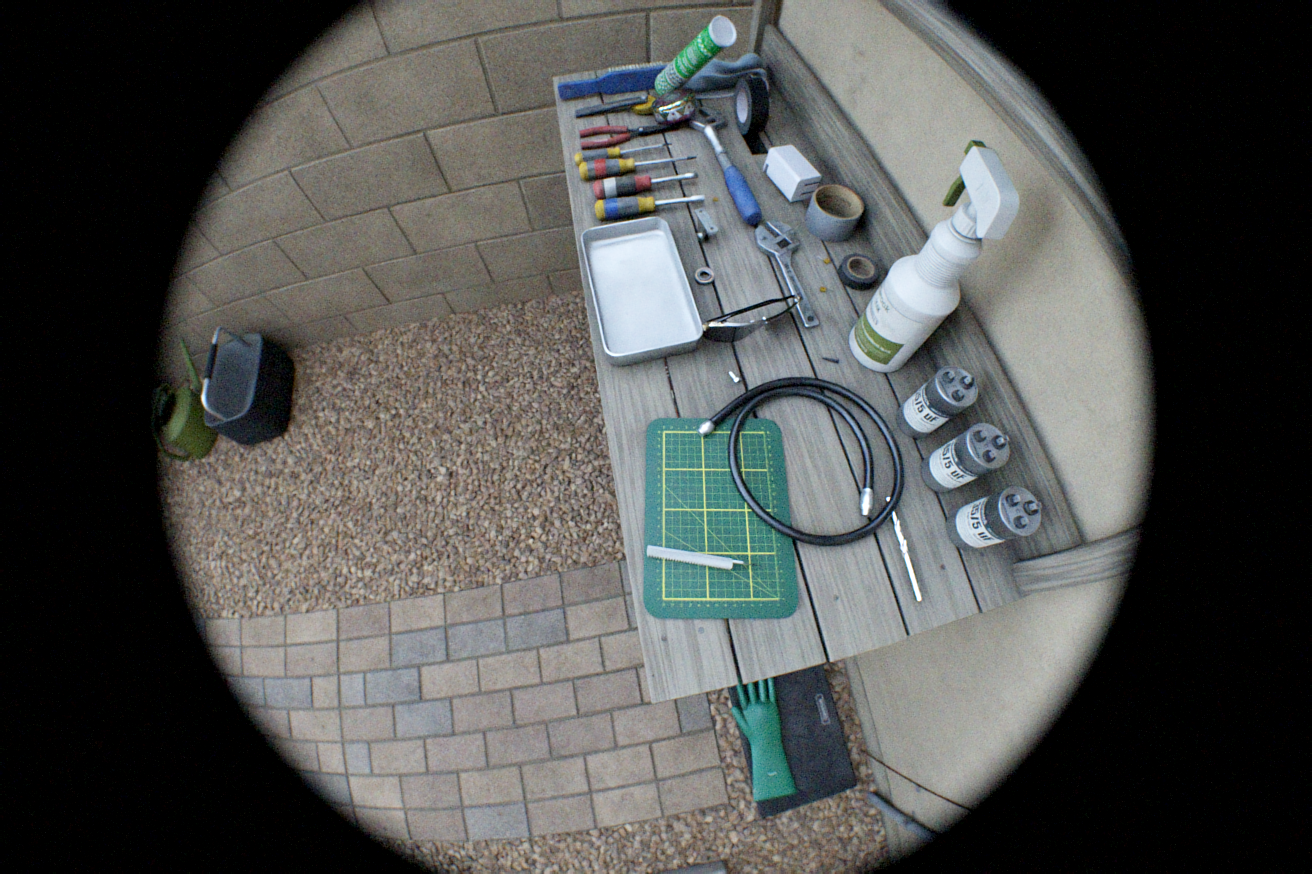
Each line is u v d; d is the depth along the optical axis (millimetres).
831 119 724
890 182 666
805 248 699
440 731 1136
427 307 1653
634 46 985
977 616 629
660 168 783
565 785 1085
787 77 835
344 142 1024
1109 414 382
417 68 917
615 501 1403
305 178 1074
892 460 545
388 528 1370
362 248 1340
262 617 1249
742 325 568
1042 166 369
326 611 1265
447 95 995
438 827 1026
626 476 549
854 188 710
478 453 1476
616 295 661
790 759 1078
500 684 1190
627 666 1211
